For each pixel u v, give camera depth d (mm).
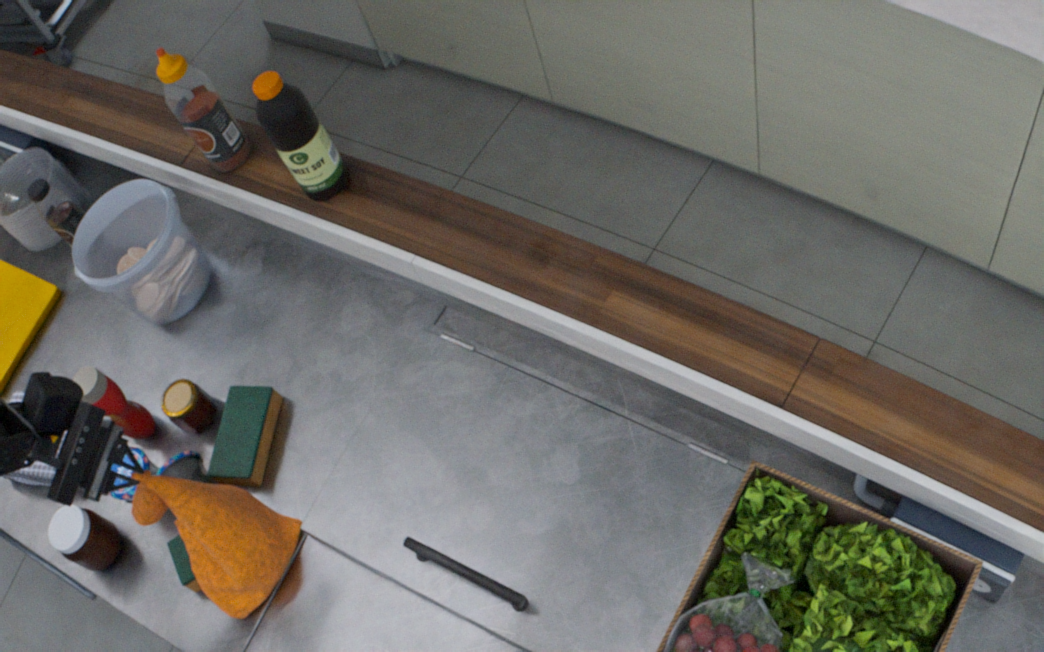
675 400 1538
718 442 1544
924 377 2539
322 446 1540
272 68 2744
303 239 1570
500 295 1417
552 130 2680
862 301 2578
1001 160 2093
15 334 1563
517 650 1481
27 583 2415
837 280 2589
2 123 1567
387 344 1574
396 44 2584
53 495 1095
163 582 1495
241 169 1466
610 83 2416
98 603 2406
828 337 2557
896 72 1975
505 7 2257
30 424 1109
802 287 2584
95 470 1189
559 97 2563
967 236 2410
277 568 1463
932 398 1391
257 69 2745
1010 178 2135
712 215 2624
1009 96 1896
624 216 2622
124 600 1489
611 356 1442
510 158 2661
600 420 1495
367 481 1475
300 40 2722
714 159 2654
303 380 1562
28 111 1508
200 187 1484
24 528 1511
